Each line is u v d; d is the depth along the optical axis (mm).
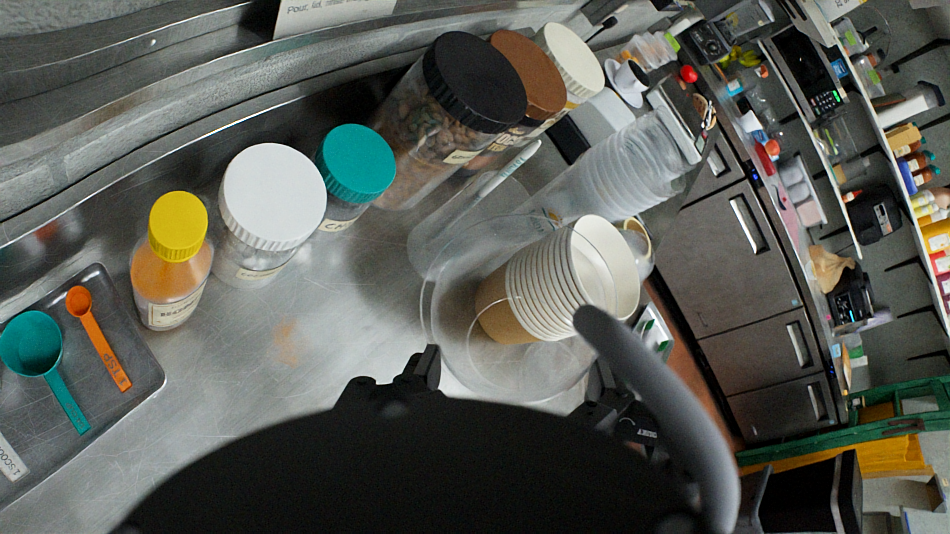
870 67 1734
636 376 66
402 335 518
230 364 397
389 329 511
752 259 2167
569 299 469
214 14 231
